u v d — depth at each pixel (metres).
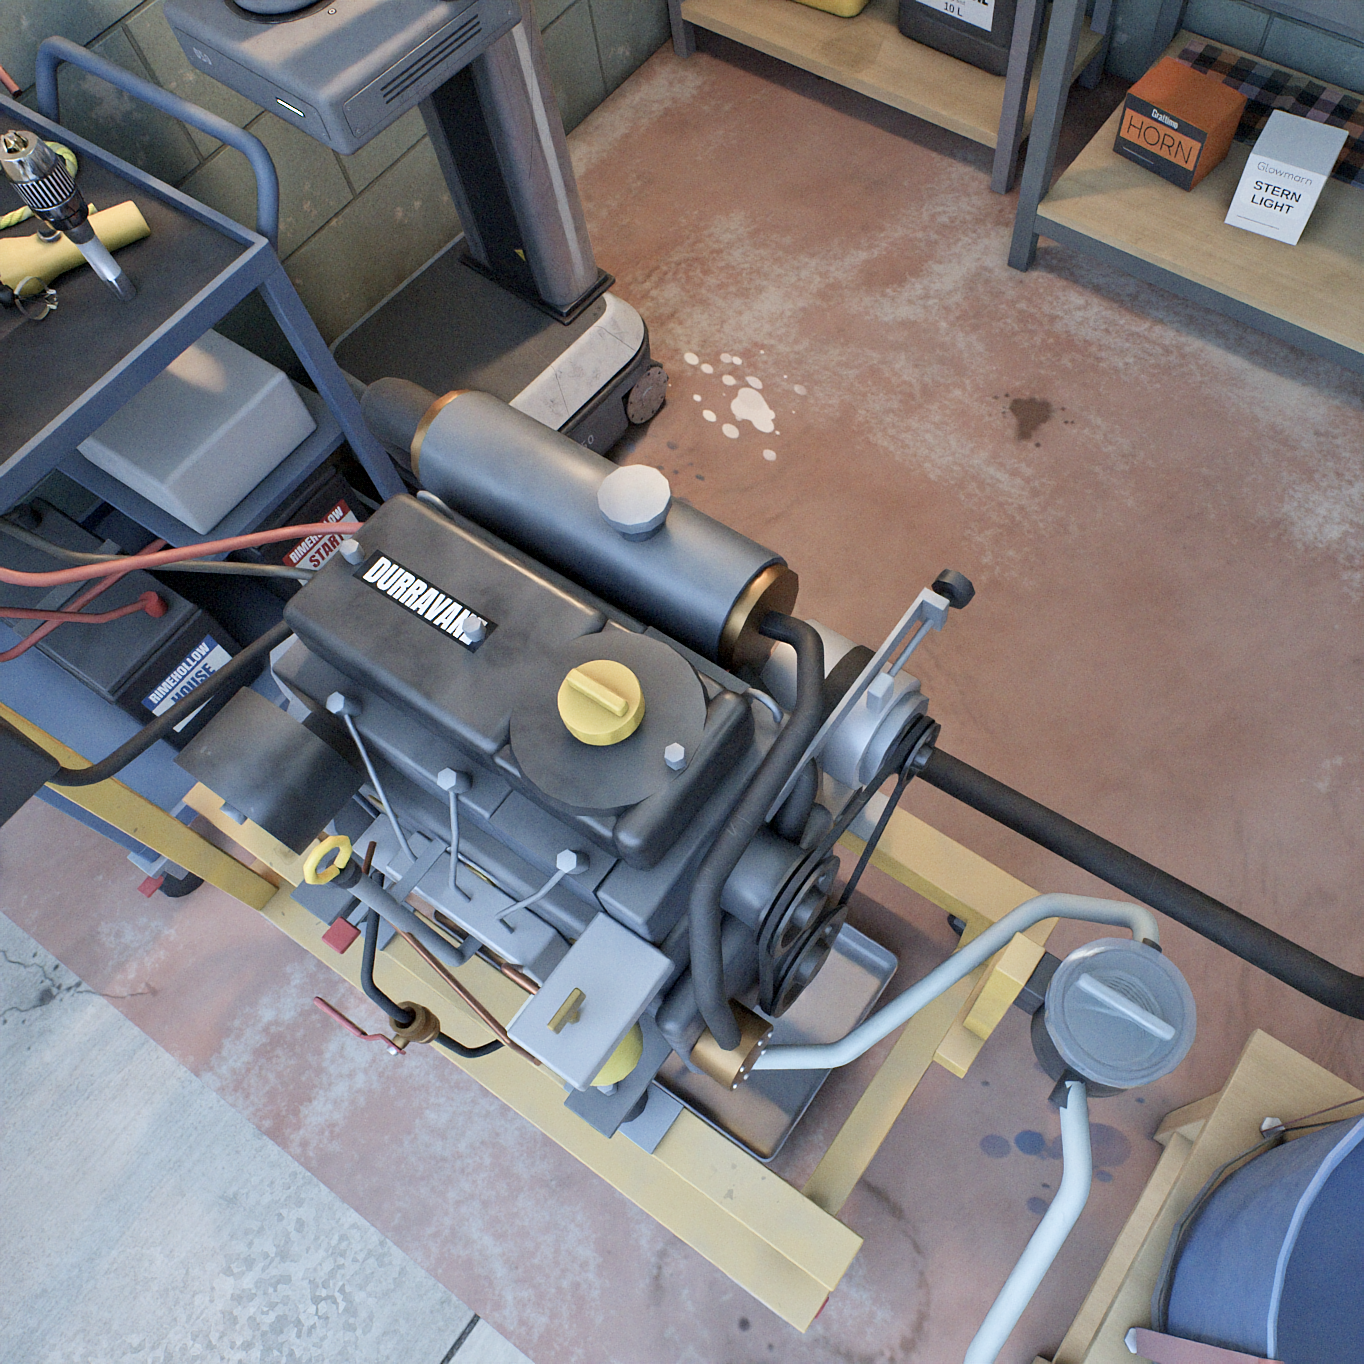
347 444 1.970
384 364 1.859
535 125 1.591
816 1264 1.150
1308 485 1.981
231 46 1.283
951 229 2.266
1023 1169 1.550
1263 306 1.957
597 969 0.886
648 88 2.476
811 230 2.282
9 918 1.762
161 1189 1.589
